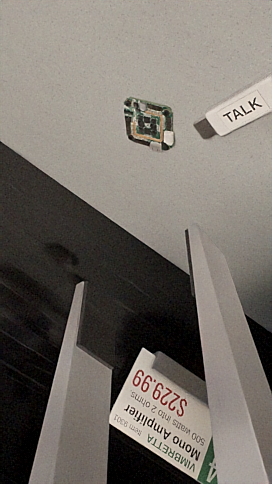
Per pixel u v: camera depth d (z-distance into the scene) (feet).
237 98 0.746
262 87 0.711
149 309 1.179
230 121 0.784
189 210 1.059
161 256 1.259
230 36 0.701
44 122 1.057
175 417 1.045
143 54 0.795
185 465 1.013
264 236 1.011
